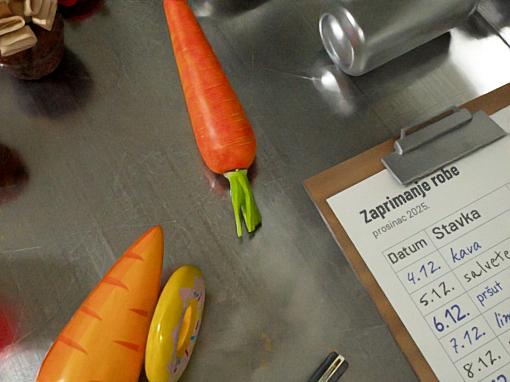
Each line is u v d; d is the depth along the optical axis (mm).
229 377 370
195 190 423
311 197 420
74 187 423
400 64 469
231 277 397
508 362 371
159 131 442
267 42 477
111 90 457
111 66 466
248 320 385
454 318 382
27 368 371
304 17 488
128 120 446
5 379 369
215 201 419
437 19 430
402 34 421
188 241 407
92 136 440
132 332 328
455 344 376
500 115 446
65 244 405
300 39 478
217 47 474
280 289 394
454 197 417
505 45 478
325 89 459
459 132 436
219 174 428
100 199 419
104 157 433
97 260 401
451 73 466
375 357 376
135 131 442
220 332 382
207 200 420
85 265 399
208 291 393
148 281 340
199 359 375
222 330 382
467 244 403
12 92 455
